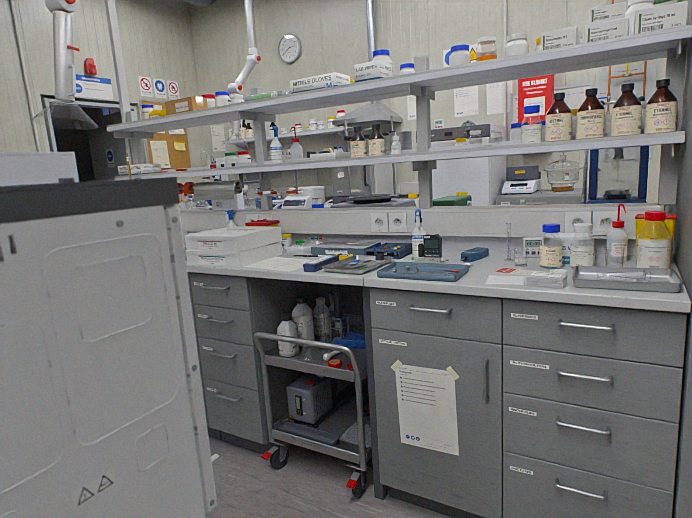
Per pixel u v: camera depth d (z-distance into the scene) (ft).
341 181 13.619
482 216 6.130
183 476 1.846
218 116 8.097
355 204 8.137
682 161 4.952
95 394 1.522
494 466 4.947
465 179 11.569
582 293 4.105
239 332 6.527
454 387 5.003
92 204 1.486
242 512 5.913
